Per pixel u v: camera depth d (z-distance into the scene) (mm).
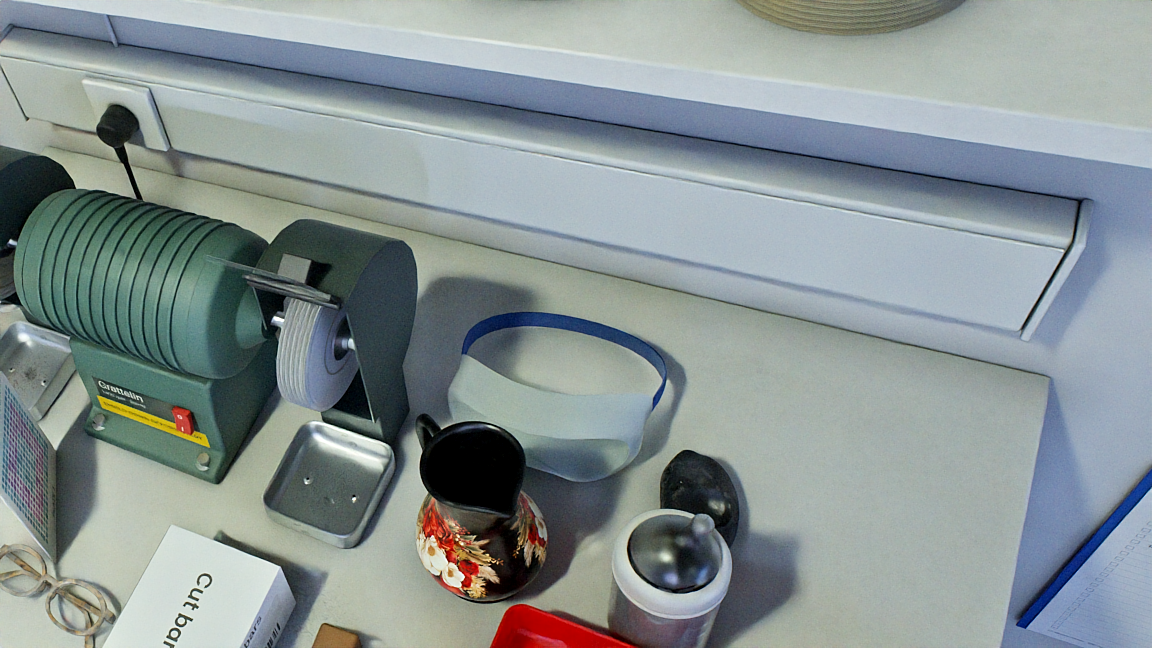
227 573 819
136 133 1090
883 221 735
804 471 823
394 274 790
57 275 865
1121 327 755
